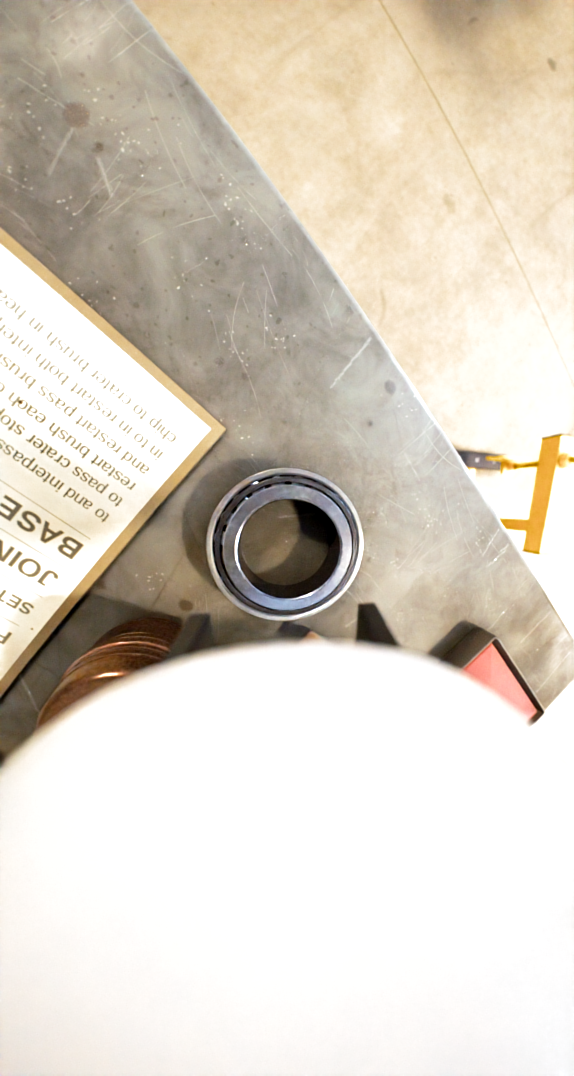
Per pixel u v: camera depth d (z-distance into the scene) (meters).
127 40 0.079
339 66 0.648
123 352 0.099
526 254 0.897
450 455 0.147
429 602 0.165
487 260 0.868
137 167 0.089
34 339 0.091
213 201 0.097
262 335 0.112
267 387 0.117
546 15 0.732
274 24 0.593
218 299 0.105
